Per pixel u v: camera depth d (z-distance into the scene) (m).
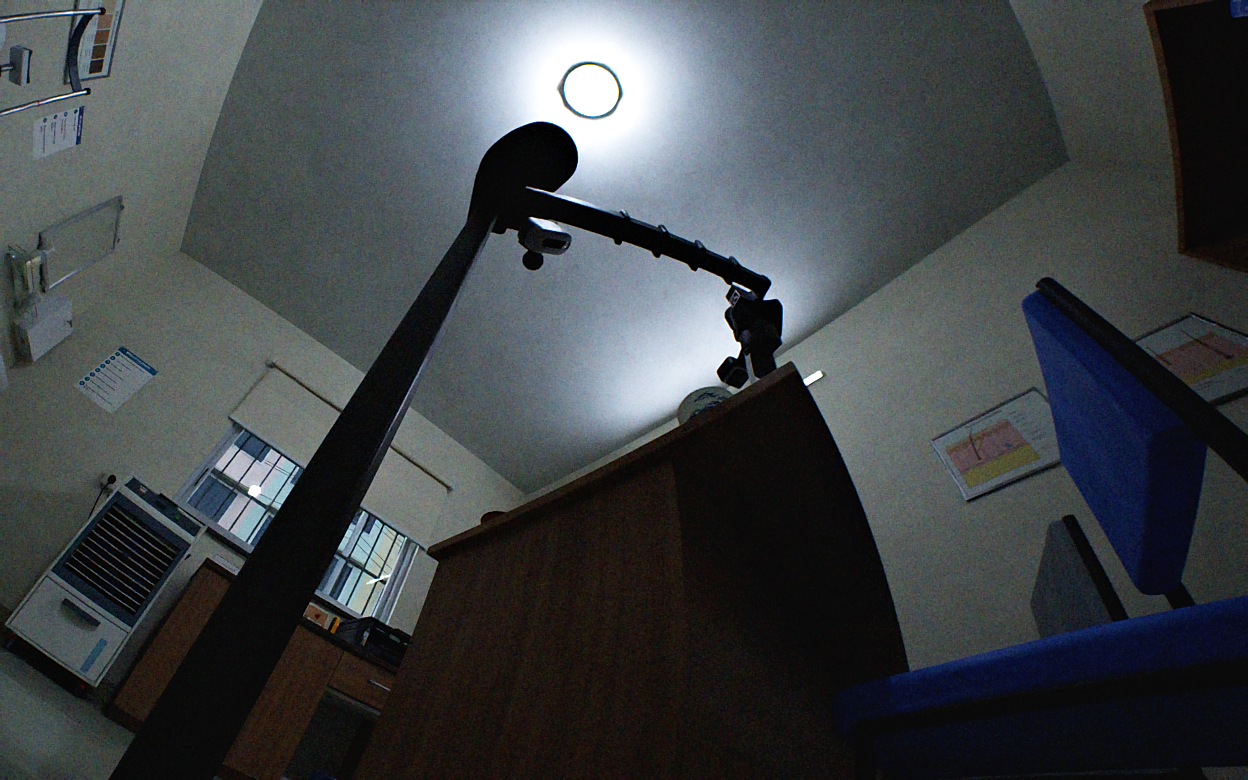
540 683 0.454
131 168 1.859
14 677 0.943
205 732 0.169
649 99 1.254
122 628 1.459
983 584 0.461
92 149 1.522
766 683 0.389
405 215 2.215
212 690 0.183
